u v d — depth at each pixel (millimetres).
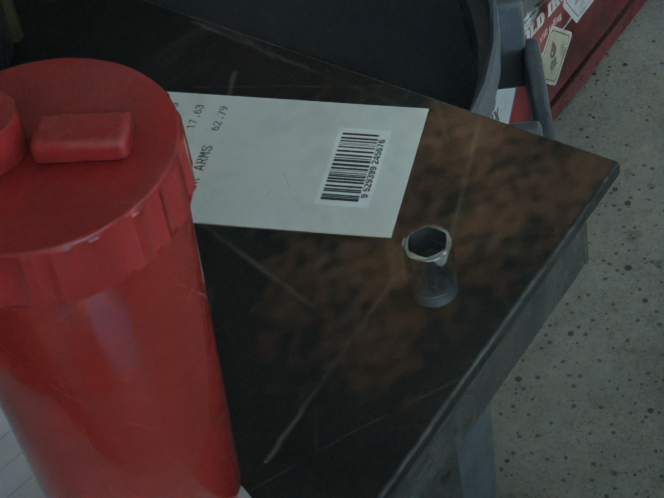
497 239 766
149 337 573
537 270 751
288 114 834
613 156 2043
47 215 537
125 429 591
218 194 797
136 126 564
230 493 656
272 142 820
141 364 577
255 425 700
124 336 565
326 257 764
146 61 870
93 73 585
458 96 1301
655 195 1992
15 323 550
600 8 1879
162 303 571
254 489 677
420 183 794
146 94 575
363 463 683
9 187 547
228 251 771
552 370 1816
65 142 548
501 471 1727
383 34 1376
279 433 696
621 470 1719
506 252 760
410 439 690
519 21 1270
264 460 687
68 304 546
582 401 1784
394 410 701
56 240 529
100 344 561
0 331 556
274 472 682
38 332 552
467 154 806
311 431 696
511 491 1709
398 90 842
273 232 778
